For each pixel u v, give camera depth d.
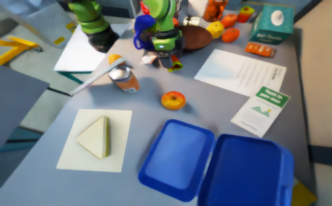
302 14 0.565
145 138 0.337
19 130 0.937
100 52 0.640
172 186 0.282
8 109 0.456
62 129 0.356
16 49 1.436
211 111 0.365
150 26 0.387
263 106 0.355
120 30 0.720
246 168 0.213
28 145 0.688
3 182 0.607
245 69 0.428
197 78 0.418
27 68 1.402
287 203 0.132
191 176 0.290
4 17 1.602
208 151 0.284
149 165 0.304
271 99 0.364
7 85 0.445
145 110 0.374
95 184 0.293
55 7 1.261
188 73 0.431
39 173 0.308
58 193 0.288
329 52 0.405
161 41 0.312
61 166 0.312
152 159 0.310
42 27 1.272
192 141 0.326
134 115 0.368
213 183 0.251
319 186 0.314
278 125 0.340
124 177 0.298
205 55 0.466
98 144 0.292
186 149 0.317
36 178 0.303
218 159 0.271
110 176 0.300
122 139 0.337
